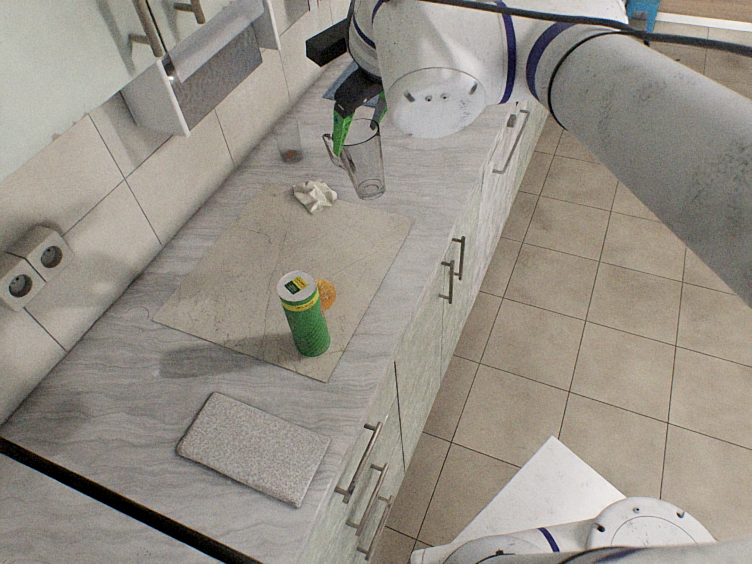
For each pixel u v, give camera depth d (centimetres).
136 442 92.9
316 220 125.3
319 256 118.0
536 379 196.7
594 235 240.8
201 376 100.6
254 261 118.1
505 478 174.6
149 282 116.2
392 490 151.8
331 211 127.0
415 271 114.3
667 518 63.6
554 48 47.4
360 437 104.0
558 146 282.5
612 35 44.0
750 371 194.4
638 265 228.5
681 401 188.4
